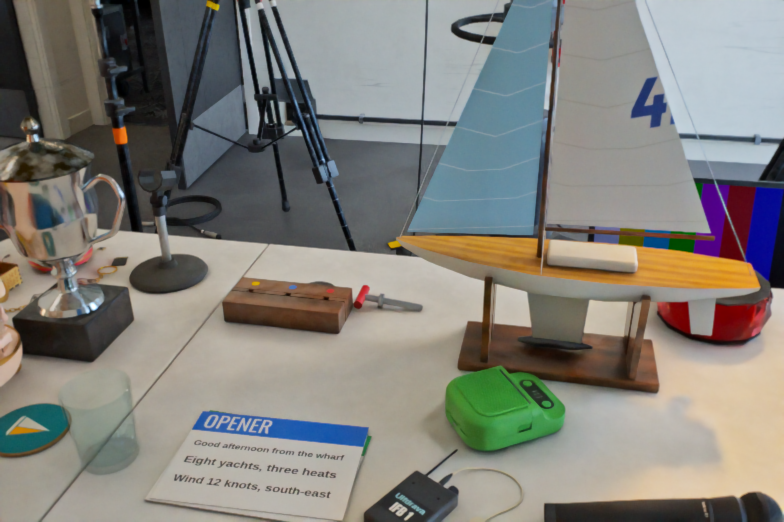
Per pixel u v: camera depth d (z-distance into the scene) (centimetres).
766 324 110.2
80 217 97.0
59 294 103.9
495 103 88.1
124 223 331.3
